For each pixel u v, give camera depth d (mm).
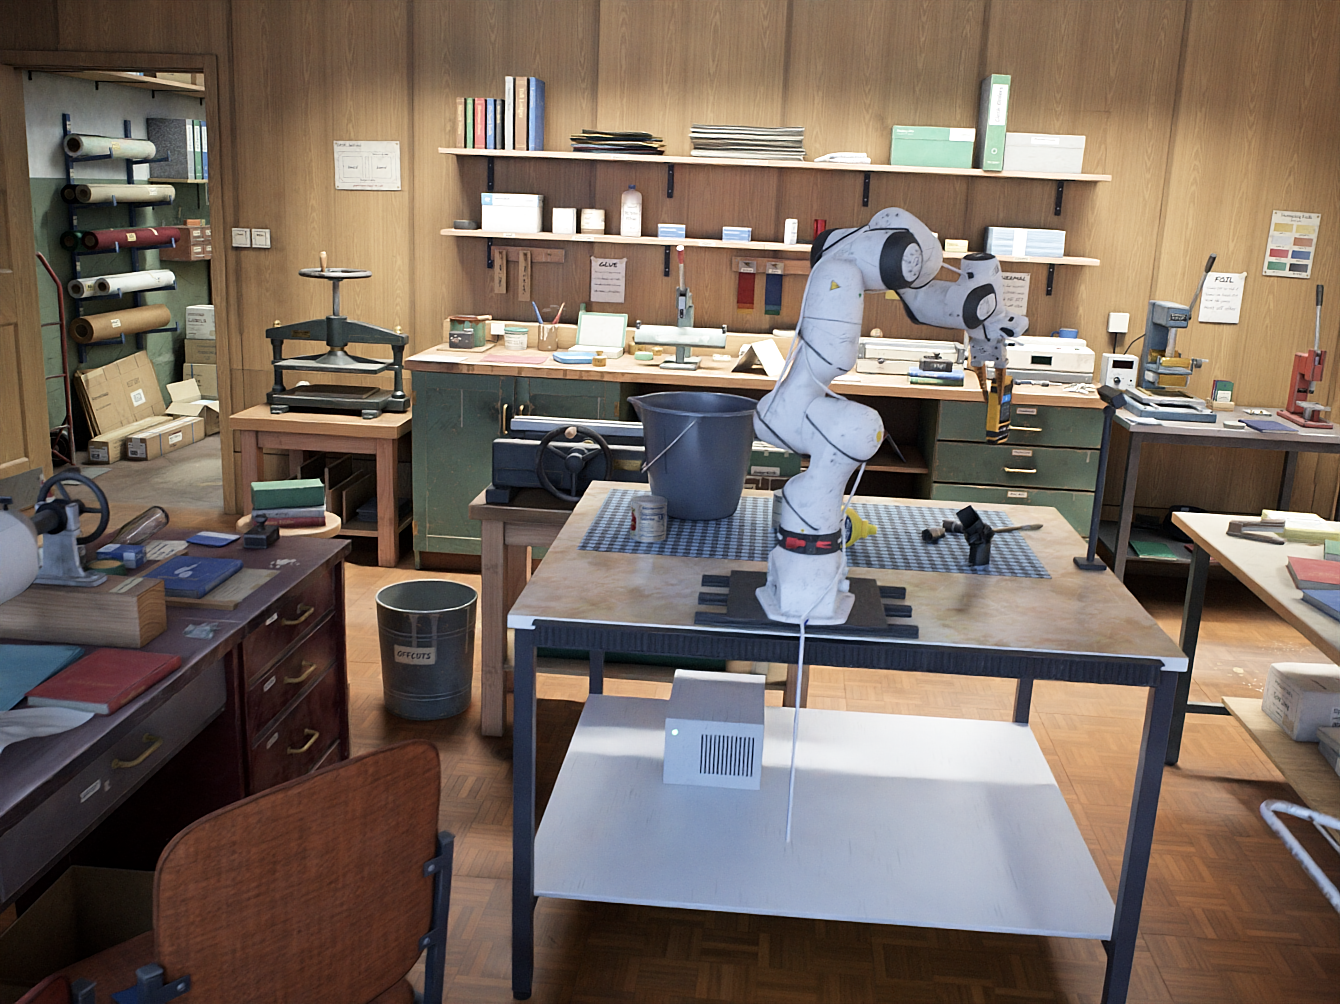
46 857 1739
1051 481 4839
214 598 2426
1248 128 5077
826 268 2193
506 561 3563
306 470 5348
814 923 2779
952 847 2681
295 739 2667
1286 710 3373
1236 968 2664
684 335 4964
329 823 1520
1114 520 5527
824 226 5158
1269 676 3484
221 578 2506
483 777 3402
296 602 2627
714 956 2644
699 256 5417
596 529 2847
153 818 2392
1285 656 4589
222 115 5459
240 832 1425
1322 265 5180
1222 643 4704
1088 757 3678
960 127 5184
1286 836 1368
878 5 5098
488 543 3510
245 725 2372
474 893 2841
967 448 4839
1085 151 5160
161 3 5364
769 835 2702
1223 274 5223
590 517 2951
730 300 5451
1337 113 5029
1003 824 2790
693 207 5368
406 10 5277
